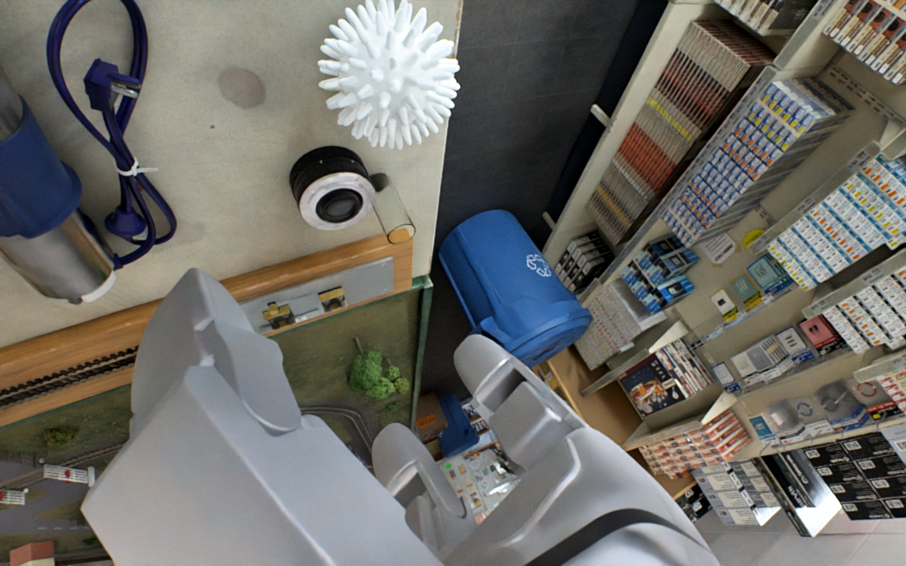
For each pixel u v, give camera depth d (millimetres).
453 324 3154
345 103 196
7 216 159
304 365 567
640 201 1690
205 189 262
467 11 1075
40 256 186
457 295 1962
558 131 1708
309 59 223
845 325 1123
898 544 1624
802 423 1477
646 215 1768
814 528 1677
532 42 1257
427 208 393
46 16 149
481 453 6281
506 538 70
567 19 1236
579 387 2605
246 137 245
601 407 2552
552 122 1640
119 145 189
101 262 225
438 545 118
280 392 63
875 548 1701
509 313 1707
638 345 2347
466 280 1894
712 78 1229
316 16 205
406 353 721
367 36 183
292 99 238
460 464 6127
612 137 1610
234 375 57
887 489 1356
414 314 590
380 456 164
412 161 330
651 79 1399
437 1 227
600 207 1933
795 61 1001
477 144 1556
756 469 1930
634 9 1311
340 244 379
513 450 116
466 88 1303
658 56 1309
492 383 153
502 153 1669
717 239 1653
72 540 808
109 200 234
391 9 195
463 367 165
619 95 1503
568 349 2741
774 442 1585
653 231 1672
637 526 57
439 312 2819
